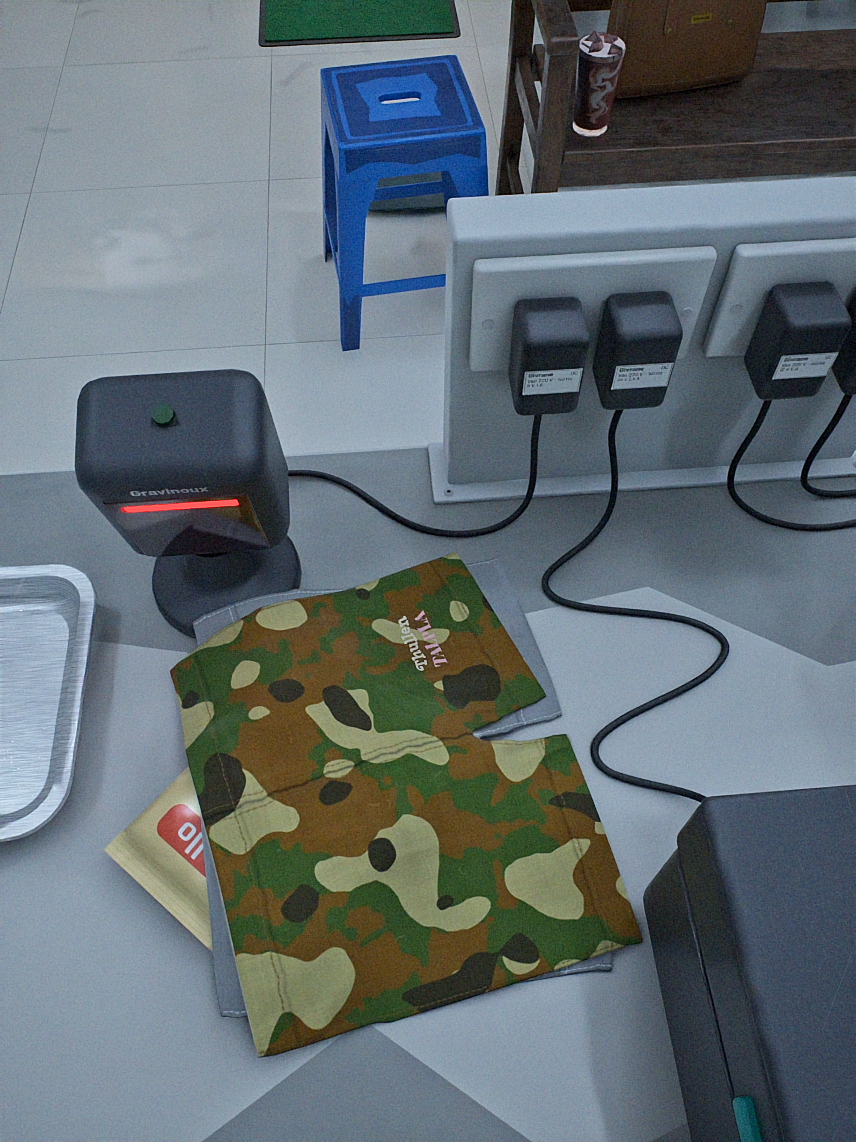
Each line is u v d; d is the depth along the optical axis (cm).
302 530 57.7
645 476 59.4
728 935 32.5
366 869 43.2
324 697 47.8
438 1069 41.3
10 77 259.0
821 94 176.1
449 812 45.5
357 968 42.3
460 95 171.4
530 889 45.2
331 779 45.0
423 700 49.3
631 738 49.9
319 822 43.8
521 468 58.4
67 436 185.4
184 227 221.8
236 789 44.8
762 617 54.0
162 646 53.2
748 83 178.4
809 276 45.9
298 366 195.8
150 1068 41.4
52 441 184.7
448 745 47.1
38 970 43.7
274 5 278.6
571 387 46.3
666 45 166.5
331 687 48.3
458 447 56.2
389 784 45.0
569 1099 40.6
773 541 57.0
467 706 49.8
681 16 163.0
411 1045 41.8
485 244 43.8
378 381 193.3
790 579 55.5
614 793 48.3
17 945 44.3
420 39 268.7
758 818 33.8
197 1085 41.0
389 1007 42.3
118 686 51.8
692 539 57.1
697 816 35.0
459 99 170.8
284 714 47.0
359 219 174.4
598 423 55.3
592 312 46.8
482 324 46.8
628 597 54.9
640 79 171.1
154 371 195.3
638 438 56.8
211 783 45.0
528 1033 42.1
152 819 45.0
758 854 33.1
